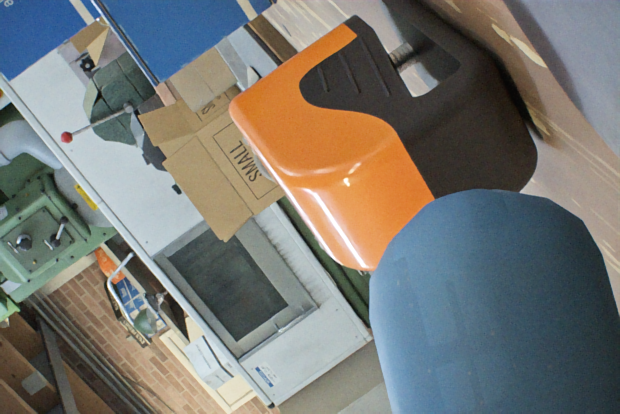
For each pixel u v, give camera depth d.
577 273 0.090
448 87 0.243
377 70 0.260
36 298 7.821
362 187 0.242
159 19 0.557
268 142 0.262
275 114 0.269
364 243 0.253
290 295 5.032
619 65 0.139
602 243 0.270
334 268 5.055
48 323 7.976
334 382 8.946
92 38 2.759
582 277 0.090
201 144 2.424
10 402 6.401
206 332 4.943
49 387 7.177
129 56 3.107
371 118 0.248
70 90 4.211
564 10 0.145
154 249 4.661
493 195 0.094
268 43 0.738
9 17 0.665
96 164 4.391
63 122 4.261
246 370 5.123
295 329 5.108
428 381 0.090
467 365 0.088
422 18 0.268
